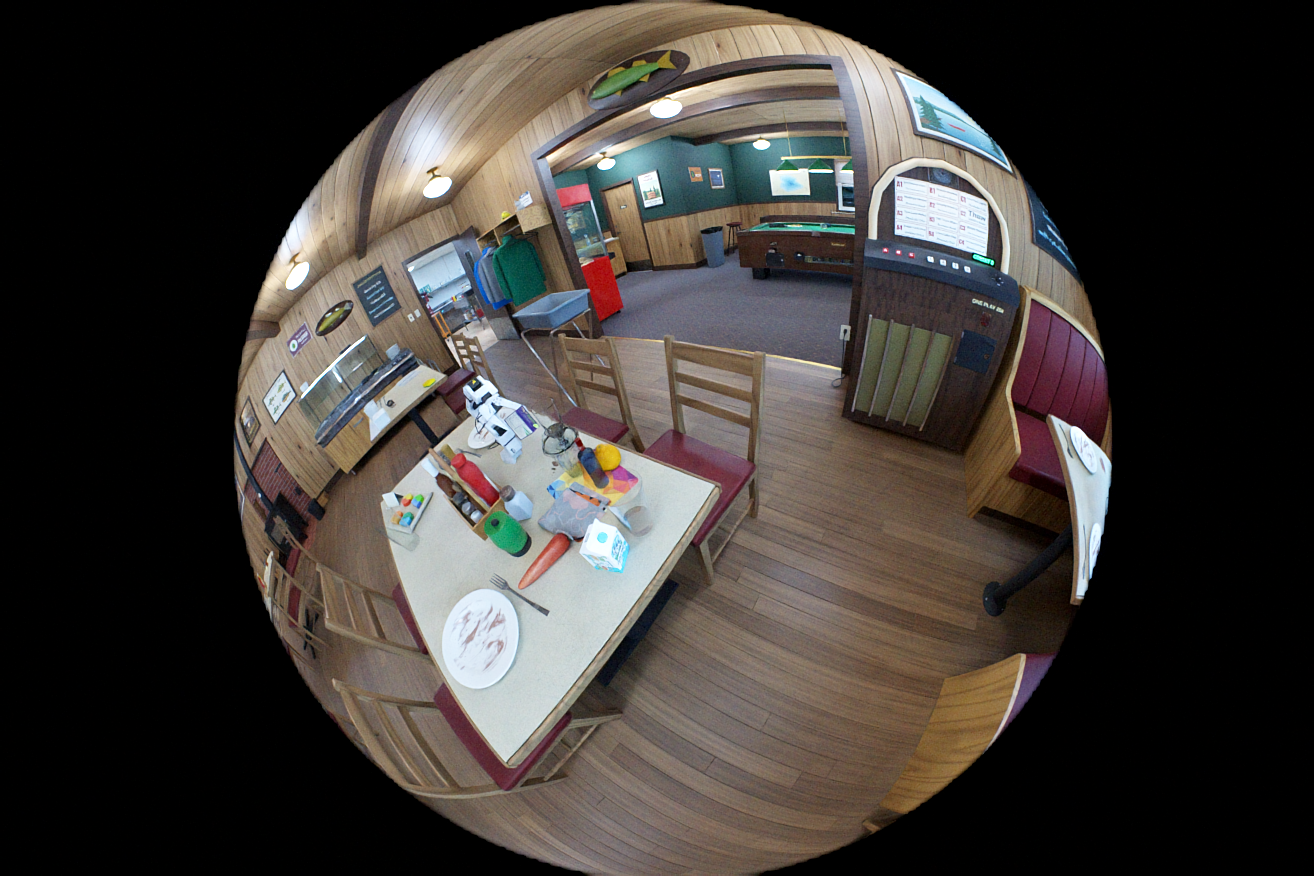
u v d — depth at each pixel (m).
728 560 1.276
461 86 0.550
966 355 0.978
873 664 0.794
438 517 0.762
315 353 2.124
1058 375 0.611
